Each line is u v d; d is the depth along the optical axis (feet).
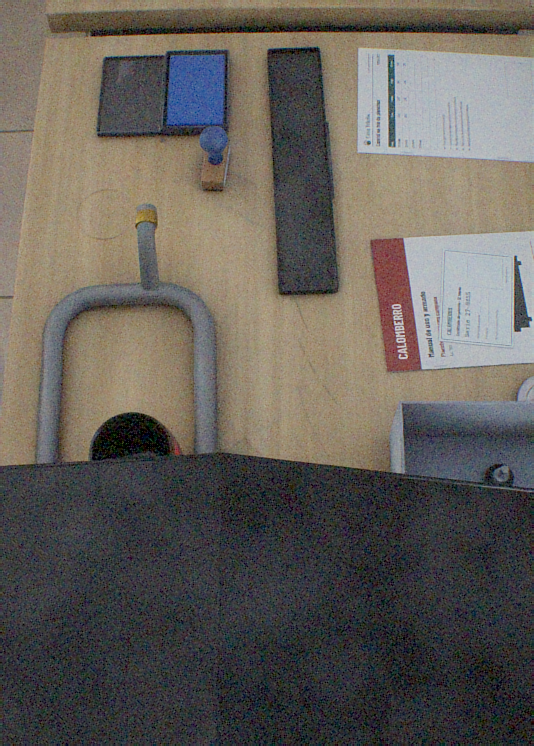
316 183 3.659
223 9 3.931
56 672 1.744
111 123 3.803
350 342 3.423
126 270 3.570
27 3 7.773
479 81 3.806
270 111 3.758
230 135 3.764
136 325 3.488
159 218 3.643
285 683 1.702
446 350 3.387
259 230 3.603
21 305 3.541
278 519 1.806
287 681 1.704
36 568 1.826
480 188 3.626
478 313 3.429
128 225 3.639
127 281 3.554
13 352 3.474
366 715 1.720
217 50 3.858
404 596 1.819
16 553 1.847
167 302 3.473
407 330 3.422
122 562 1.790
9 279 6.832
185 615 1.727
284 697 1.693
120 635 1.741
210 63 3.842
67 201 3.692
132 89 3.859
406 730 1.729
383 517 1.864
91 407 3.383
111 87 3.868
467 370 3.363
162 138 3.775
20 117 7.342
